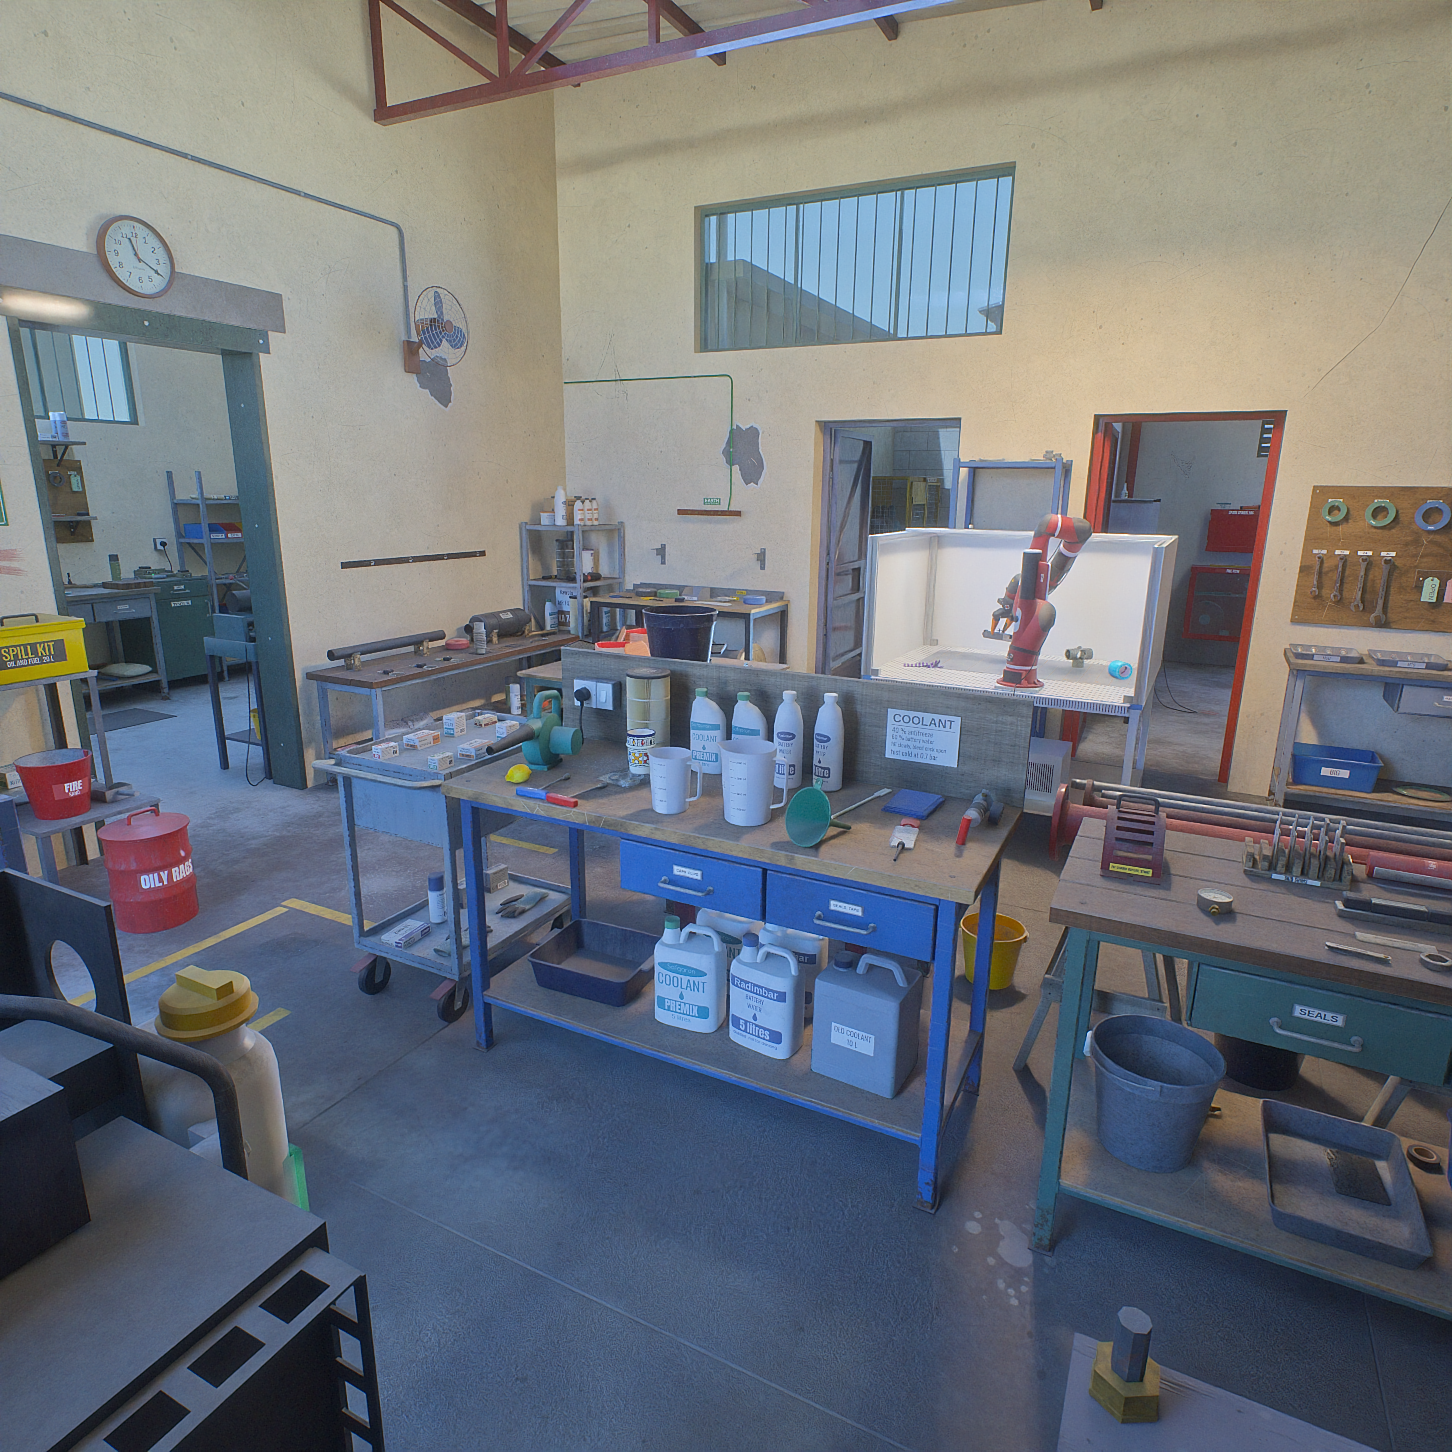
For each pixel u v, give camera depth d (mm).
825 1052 2358
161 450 7593
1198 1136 2052
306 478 4924
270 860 4187
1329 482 4771
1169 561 4197
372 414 5255
